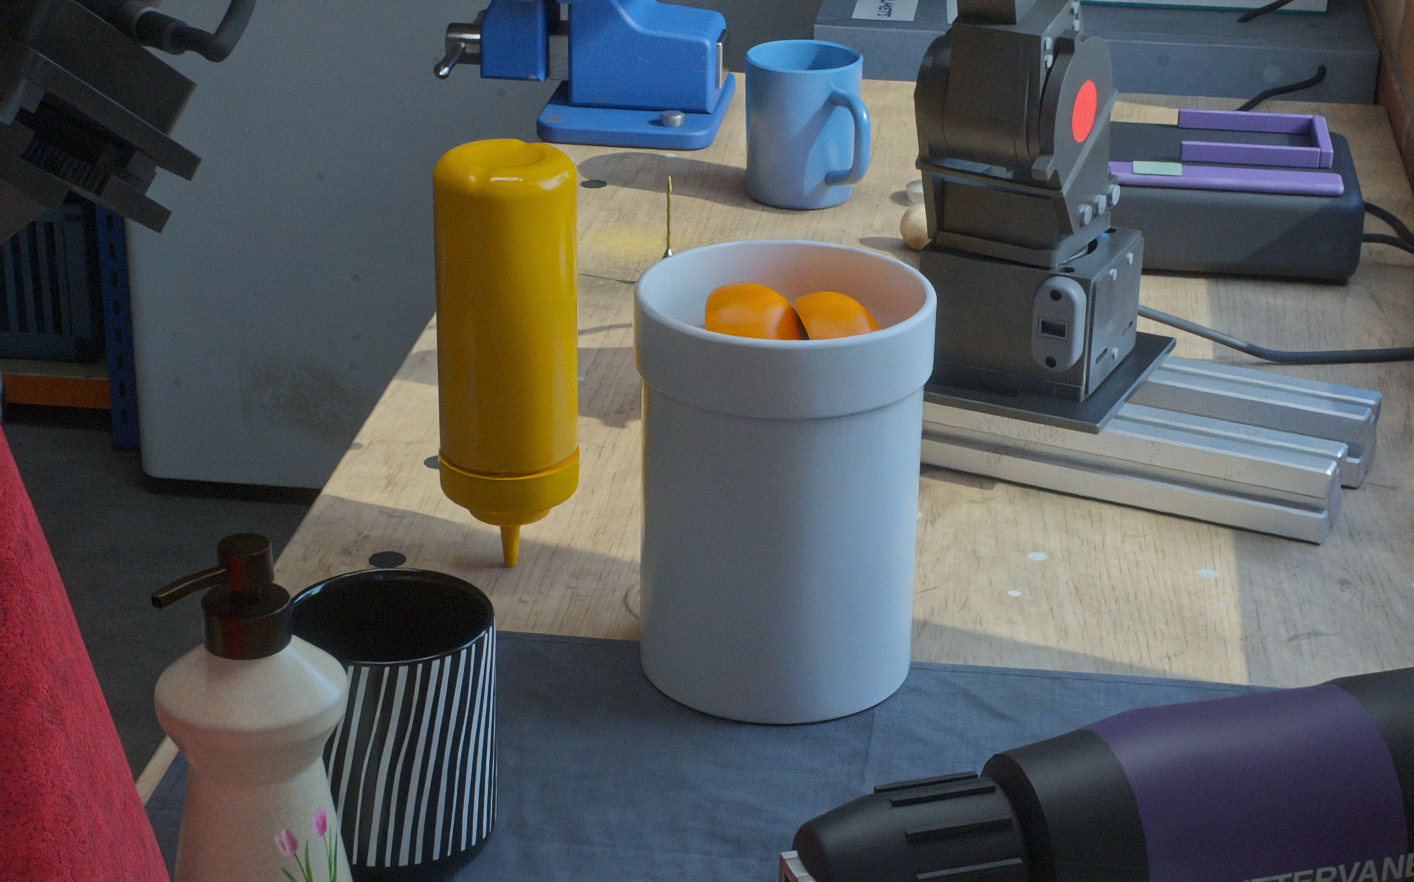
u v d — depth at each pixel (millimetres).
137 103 773
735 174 1929
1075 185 1397
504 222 1249
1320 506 1391
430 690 1040
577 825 1130
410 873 1068
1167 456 1409
